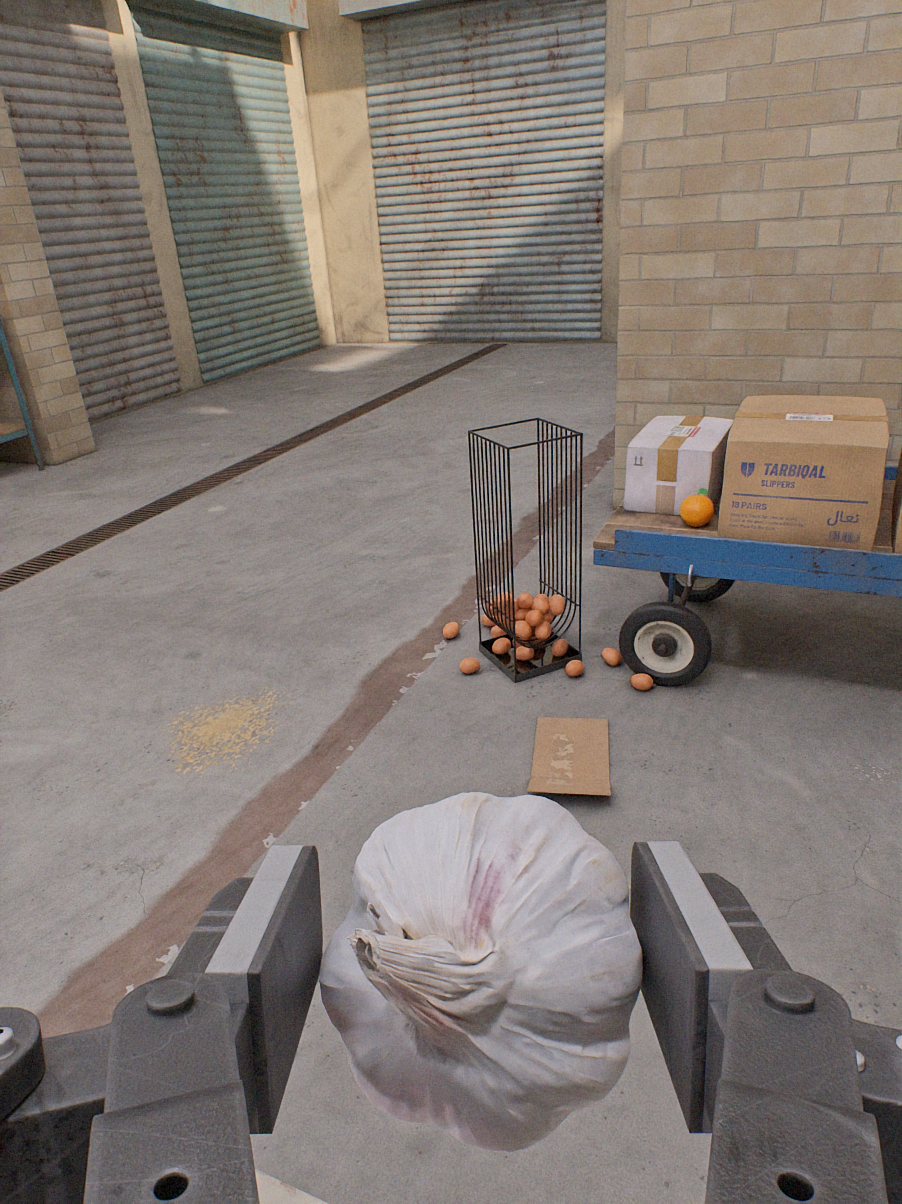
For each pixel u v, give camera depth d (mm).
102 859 1662
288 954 111
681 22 2488
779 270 2676
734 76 2495
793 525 1804
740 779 1751
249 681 2261
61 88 4854
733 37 2453
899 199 2464
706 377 2917
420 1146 1112
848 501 1737
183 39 5656
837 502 1746
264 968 98
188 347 6121
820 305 2673
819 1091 74
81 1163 82
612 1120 1126
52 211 4913
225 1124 65
